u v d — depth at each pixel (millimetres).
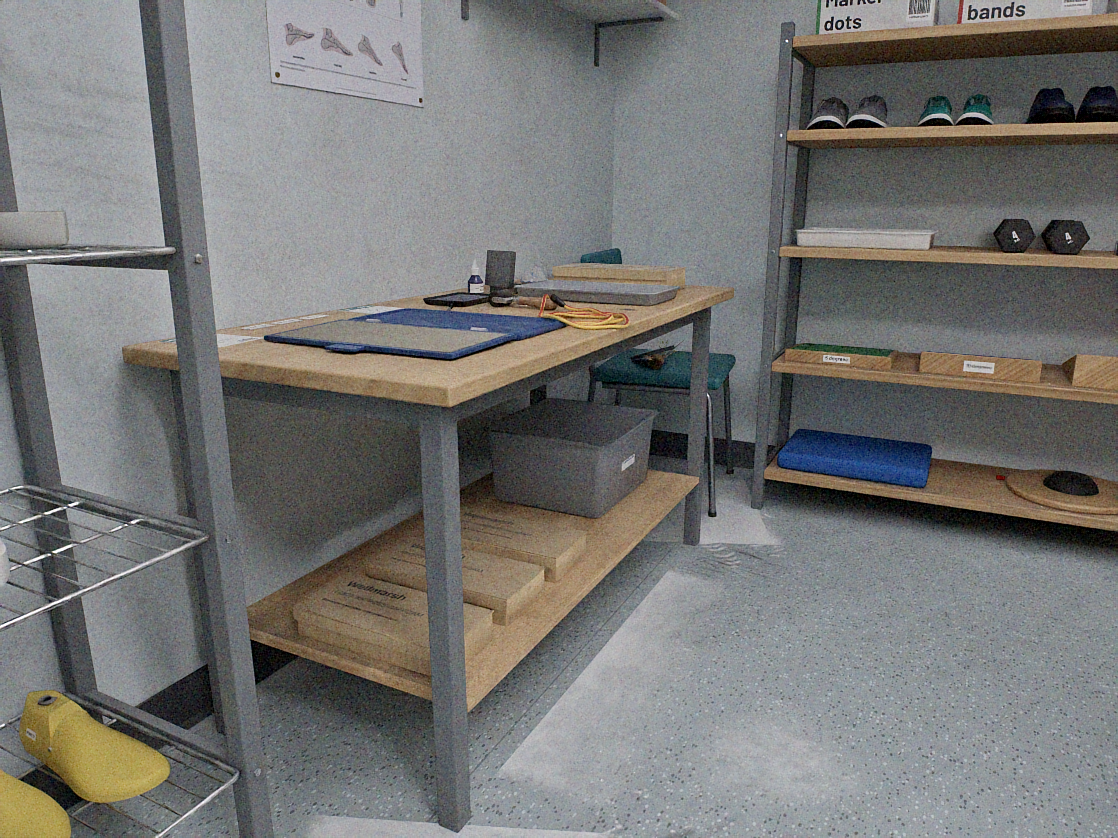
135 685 1434
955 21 2443
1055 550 2336
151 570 1439
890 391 2780
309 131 1657
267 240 1592
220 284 1503
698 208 2940
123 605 1395
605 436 2331
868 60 2488
